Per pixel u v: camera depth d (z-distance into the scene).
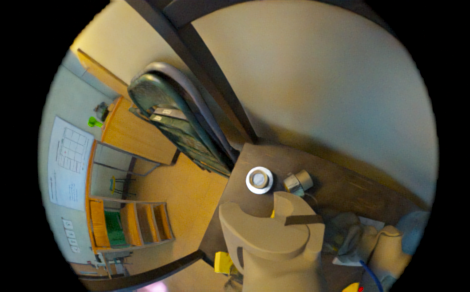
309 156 0.272
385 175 0.177
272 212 0.268
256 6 0.056
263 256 0.066
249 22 0.080
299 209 0.103
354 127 0.151
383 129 0.098
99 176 1.166
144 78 0.189
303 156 0.278
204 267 0.904
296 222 0.084
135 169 1.768
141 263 1.204
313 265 0.050
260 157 0.316
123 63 0.198
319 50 0.079
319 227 0.072
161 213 1.187
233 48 0.129
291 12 0.050
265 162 0.308
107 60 0.164
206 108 0.257
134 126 0.789
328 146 0.264
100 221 0.437
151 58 0.180
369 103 0.090
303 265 0.052
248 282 0.054
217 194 1.083
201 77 0.127
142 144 0.915
